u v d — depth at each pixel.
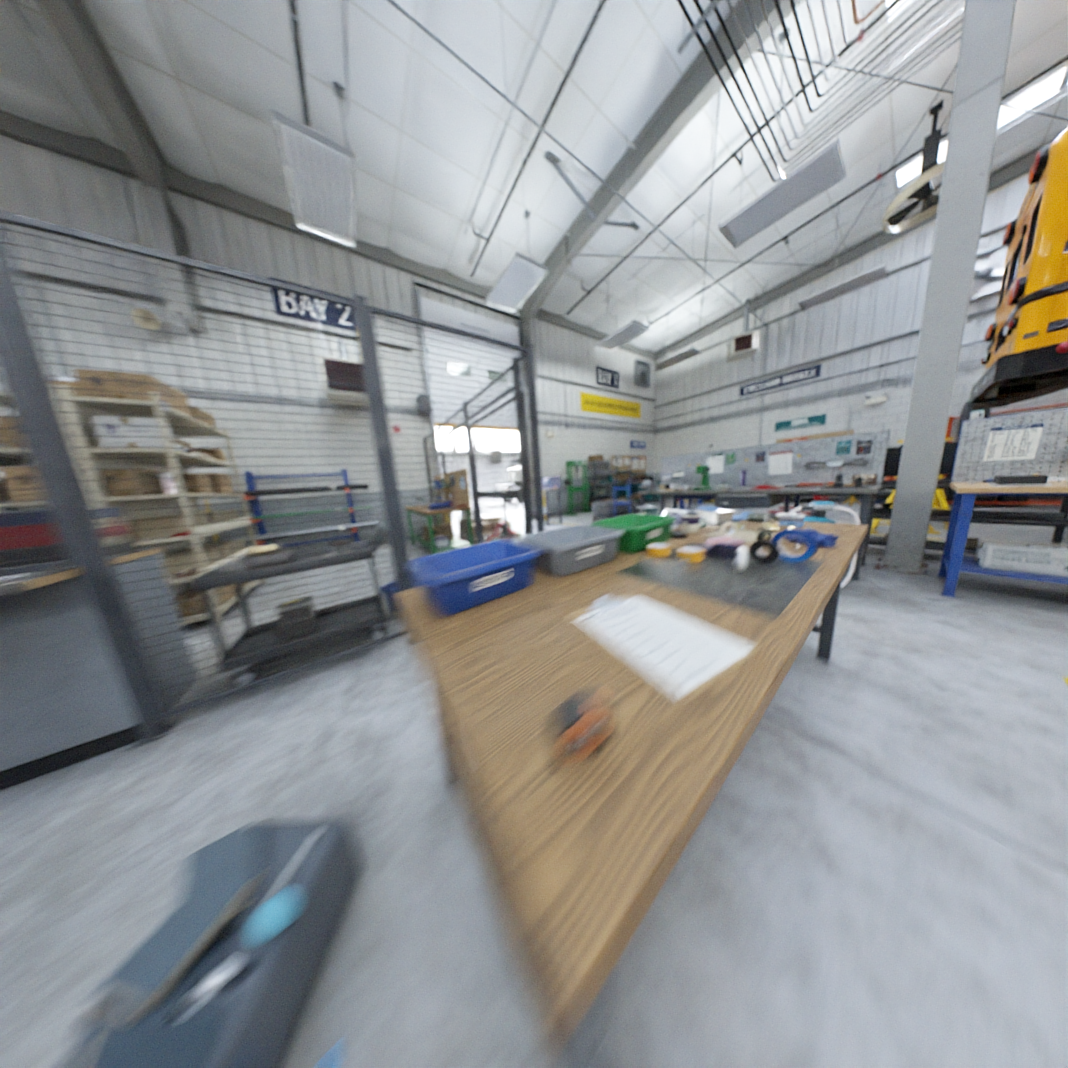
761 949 0.604
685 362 10.063
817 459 2.979
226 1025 0.437
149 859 0.829
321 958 0.610
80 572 1.119
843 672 1.399
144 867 0.810
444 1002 0.566
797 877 0.710
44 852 0.854
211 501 4.311
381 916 0.693
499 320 6.889
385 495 1.789
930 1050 0.477
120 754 1.204
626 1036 0.517
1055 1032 0.479
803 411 7.653
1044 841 0.729
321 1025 0.546
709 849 0.779
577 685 0.440
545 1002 0.465
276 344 4.565
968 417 5.083
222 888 0.557
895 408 6.348
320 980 0.601
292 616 1.811
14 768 1.076
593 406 9.172
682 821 0.257
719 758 0.312
